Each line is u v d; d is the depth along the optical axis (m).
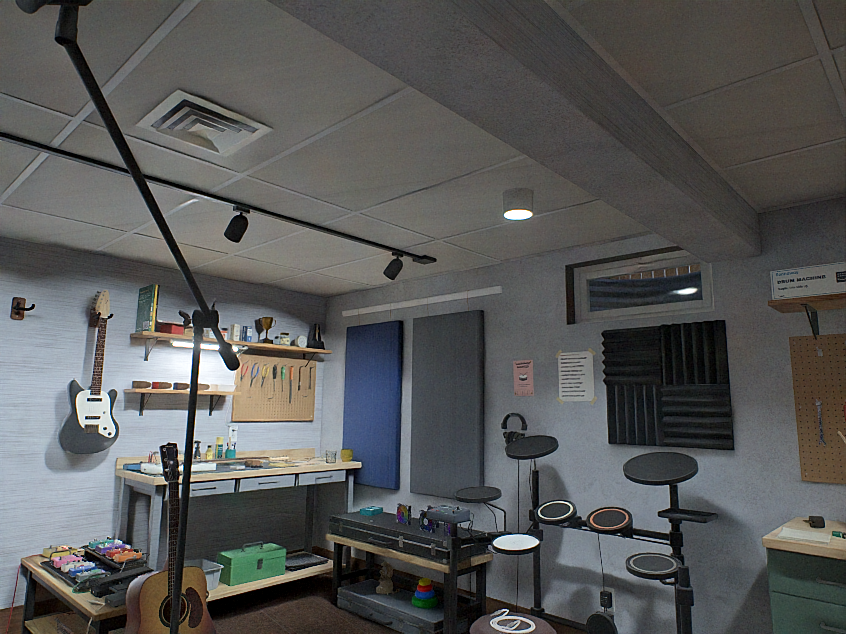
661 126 1.815
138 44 1.503
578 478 3.135
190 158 2.192
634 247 3.085
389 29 1.106
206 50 1.525
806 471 2.421
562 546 3.148
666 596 2.748
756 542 2.522
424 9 1.048
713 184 2.182
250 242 3.330
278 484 3.734
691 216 2.139
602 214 2.753
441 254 3.518
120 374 3.660
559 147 1.592
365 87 1.688
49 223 3.033
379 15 1.066
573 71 1.387
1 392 3.196
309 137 2.036
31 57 1.567
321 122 1.903
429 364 3.937
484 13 1.122
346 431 4.449
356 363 4.471
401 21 1.082
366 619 3.542
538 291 3.468
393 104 1.781
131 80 1.674
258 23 1.412
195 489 3.299
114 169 2.270
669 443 2.789
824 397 2.411
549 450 2.935
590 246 3.267
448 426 3.749
